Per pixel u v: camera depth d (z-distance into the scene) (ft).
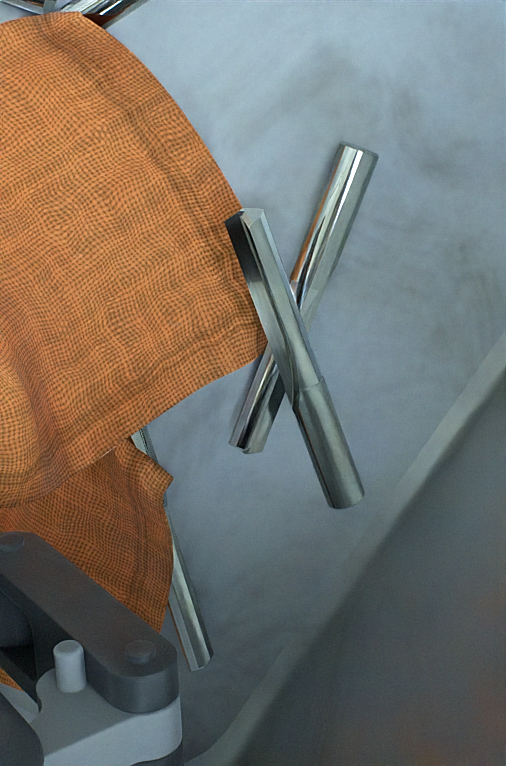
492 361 1.078
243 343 1.047
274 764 1.049
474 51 1.026
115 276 1.073
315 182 1.055
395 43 1.028
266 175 1.055
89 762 0.691
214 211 1.060
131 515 1.087
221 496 1.118
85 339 1.071
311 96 1.040
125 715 0.703
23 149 1.043
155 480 1.034
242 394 1.097
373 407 1.094
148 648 0.709
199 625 1.116
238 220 0.990
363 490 1.090
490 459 0.986
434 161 1.047
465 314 1.073
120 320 1.075
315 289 1.043
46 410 1.039
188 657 1.121
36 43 1.000
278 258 1.001
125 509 1.090
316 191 1.056
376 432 1.099
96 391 1.065
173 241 1.066
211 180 1.054
